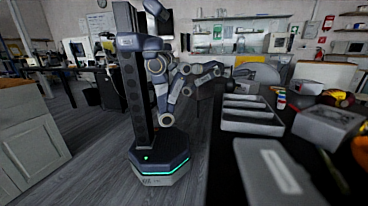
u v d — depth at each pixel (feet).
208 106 7.787
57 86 12.801
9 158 2.693
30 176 3.054
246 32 9.732
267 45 8.989
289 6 8.952
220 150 1.009
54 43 14.313
